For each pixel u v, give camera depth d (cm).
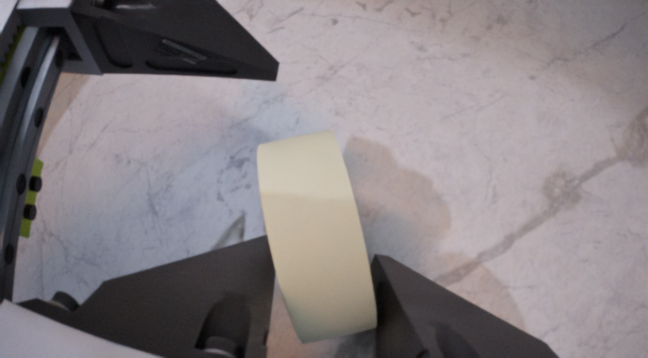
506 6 19.4
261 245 10.3
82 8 8.8
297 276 8.2
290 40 23.2
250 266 8.8
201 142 22.7
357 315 8.8
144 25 9.7
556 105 16.8
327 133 10.0
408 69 20.0
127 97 26.8
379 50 21.0
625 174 14.5
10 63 8.7
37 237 25.8
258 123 21.8
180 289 7.0
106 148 25.7
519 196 16.1
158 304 6.2
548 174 15.9
